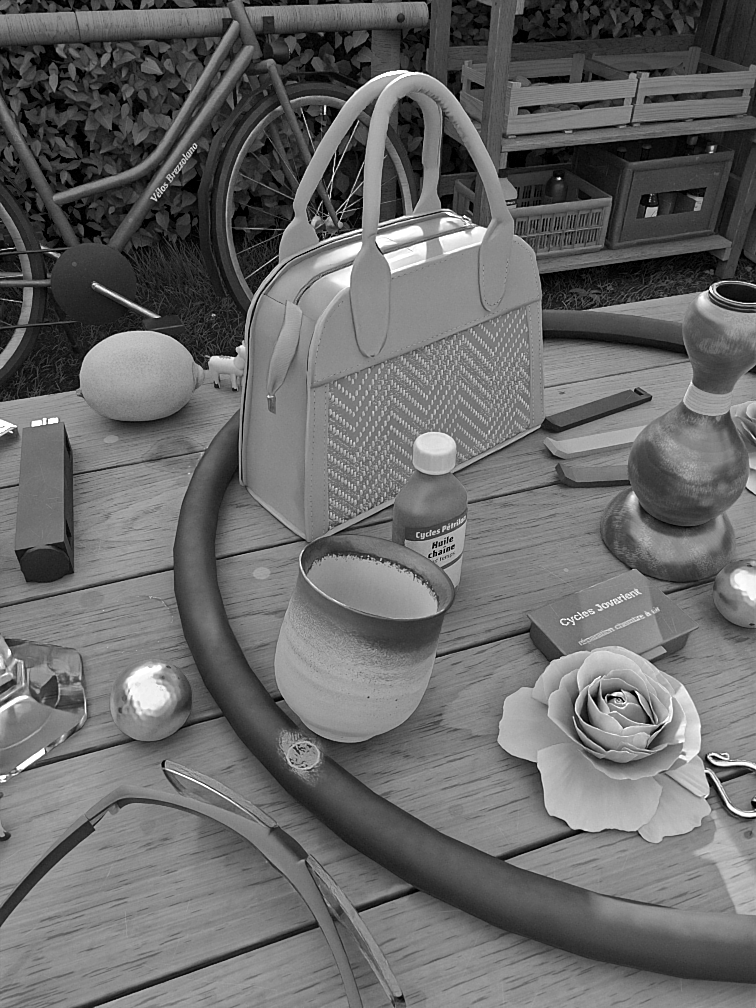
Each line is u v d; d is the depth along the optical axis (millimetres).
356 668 402
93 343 2401
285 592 547
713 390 505
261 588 549
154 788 433
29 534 543
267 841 369
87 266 2023
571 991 361
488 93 2189
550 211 2507
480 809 428
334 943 337
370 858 399
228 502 618
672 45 2721
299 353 526
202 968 373
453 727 466
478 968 368
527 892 367
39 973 363
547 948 375
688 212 2695
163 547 578
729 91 2583
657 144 2835
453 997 358
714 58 2616
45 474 593
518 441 687
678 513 537
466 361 603
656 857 409
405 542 495
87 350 2368
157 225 2829
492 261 570
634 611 510
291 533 592
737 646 517
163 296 2649
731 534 569
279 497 597
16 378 2242
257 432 594
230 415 710
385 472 598
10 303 2593
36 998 355
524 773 444
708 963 350
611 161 2569
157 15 1993
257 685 456
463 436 638
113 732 460
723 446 518
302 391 537
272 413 575
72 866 400
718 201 2705
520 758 452
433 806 428
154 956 369
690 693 488
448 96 505
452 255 547
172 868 400
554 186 2658
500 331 614
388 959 370
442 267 546
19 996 356
